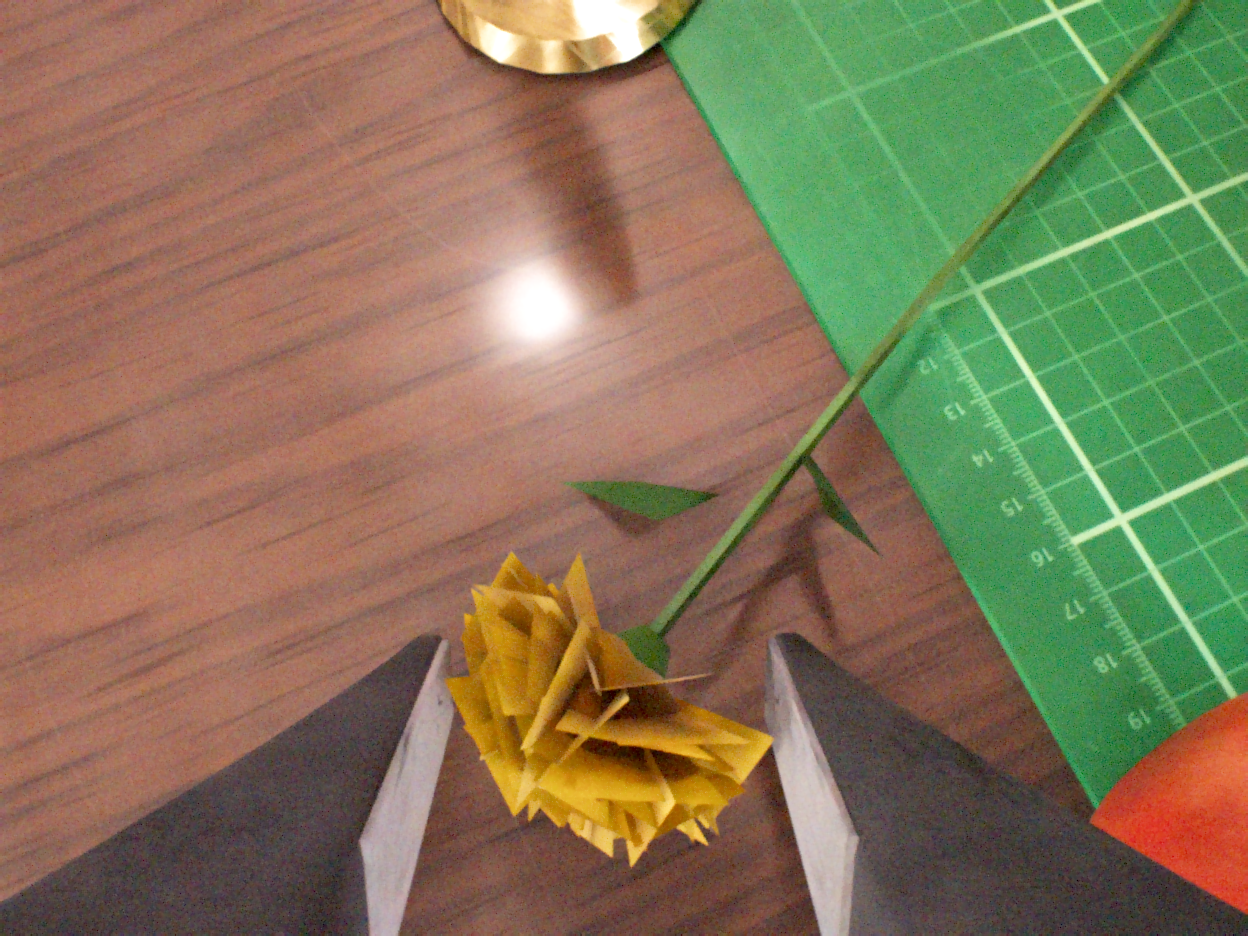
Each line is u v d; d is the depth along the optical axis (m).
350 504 0.177
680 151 0.202
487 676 0.130
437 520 0.176
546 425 0.182
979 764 0.110
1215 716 0.134
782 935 0.155
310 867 0.092
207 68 0.207
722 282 0.192
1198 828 0.117
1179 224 0.194
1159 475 0.177
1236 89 0.205
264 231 0.195
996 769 0.109
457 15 0.206
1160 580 0.171
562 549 0.175
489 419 0.182
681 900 0.156
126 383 0.184
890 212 0.194
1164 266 0.191
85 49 0.209
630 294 0.191
